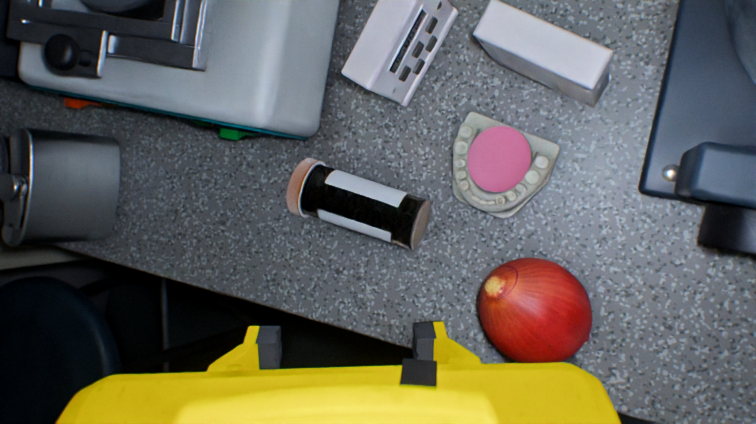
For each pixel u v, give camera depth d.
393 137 0.479
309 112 0.462
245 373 0.238
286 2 0.406
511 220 0.449
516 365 0.245
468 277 0.461
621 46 0.422
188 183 0.544
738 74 0.382
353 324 0.493
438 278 0.469
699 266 0.409
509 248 0.450
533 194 0.432
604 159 0.427
